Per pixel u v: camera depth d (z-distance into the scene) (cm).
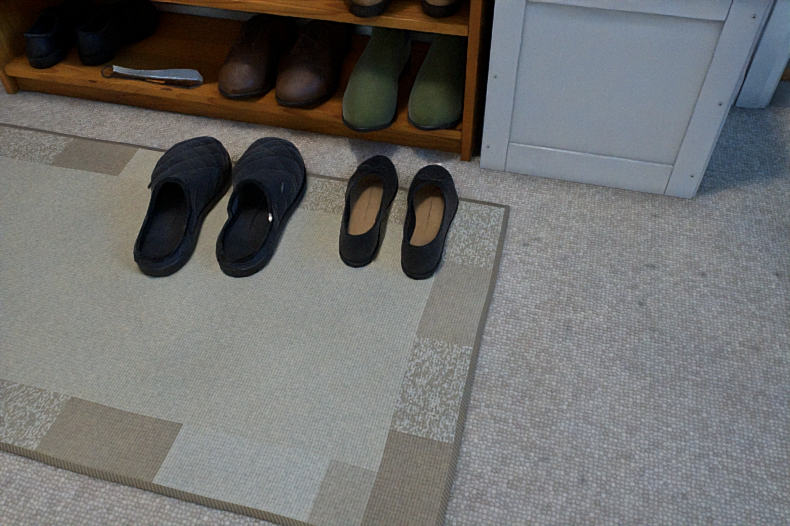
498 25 103.4
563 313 100.7
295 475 83.8
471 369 93.8
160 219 112.4
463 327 98.7
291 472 84.1
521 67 108.1
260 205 114.7
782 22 121.9
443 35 122.4
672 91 104.5
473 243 110.2
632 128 110.8
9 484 84.1
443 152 127.0
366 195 117.6
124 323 100.4
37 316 101.6
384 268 106.9
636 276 105.3
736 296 102.2
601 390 91.6
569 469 84.1
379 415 89.2
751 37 95.2
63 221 115.6
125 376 94.1
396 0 112.7
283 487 82.8
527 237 111.5
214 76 134.9
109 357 96.3
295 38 141.9
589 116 111.3
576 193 118.6
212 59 139.3
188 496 82.2
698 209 115.3
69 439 87.7
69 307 102.7
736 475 83.1
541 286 104.3
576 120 112.4
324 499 81.6
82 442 87.4
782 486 82.1
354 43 142.6
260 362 95.3
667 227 112.5
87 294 104.4
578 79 107.1
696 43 98.4
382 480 83.1
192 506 81.8
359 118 116.9
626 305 101.5
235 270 104.6
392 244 110.4
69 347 97.6
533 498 81.7
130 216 116.2
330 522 79.7
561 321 99.7
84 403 91.3
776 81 130.6
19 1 139.9
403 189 119.6
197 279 106.1
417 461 84.7
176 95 132.1
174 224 111.5
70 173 124.3
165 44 143.7
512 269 106.8
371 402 90.6
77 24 142.6
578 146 115.9
